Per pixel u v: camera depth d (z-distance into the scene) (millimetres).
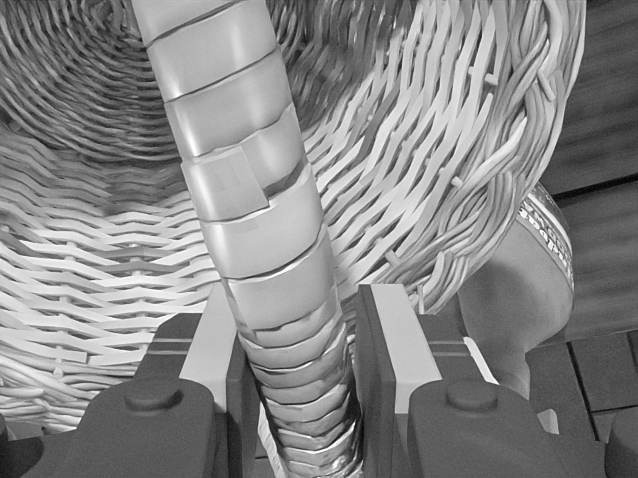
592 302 579
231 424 80
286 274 75
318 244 76
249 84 66
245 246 73
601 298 575
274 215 72
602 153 515
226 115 67
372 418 89
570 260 499
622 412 71
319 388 86
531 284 431
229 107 66
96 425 66
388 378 79
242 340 85
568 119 508
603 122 503
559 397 1560
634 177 530
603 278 566
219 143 68
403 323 95
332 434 92
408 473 72
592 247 554
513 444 65
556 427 388
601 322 587
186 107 67
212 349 86
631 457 65
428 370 81
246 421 88
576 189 535
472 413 69
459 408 70
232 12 64
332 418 90
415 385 79
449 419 69
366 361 97
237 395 79
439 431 67
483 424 68
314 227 75
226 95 66
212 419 69
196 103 67
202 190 71
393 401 80
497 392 71
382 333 91
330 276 81
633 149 508
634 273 557
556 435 76
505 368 362
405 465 73
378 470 83
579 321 591
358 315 111
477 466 61
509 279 417
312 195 75
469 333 419
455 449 64
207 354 84
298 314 78
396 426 79
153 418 68
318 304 79
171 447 63
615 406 1537
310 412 87
